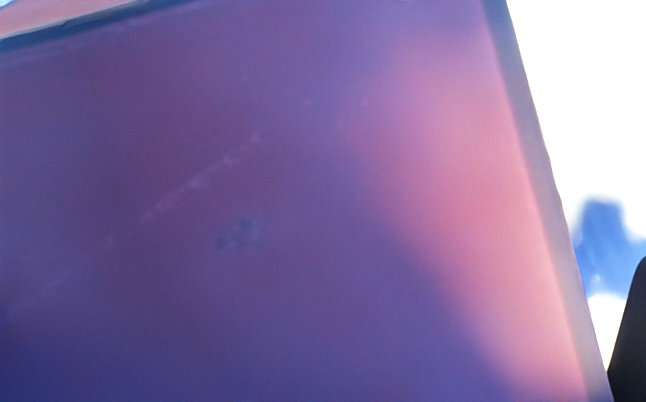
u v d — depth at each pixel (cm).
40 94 9.2
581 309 10.0
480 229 9.8
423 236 9.7
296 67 9.4
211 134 9.4
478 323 9.9
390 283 9.8
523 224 9.8
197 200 9.5
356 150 9.5
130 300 9.6
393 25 9.4
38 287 9.5
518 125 9.7
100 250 9.5
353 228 9.6
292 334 9.7
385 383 9.9
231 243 9.6
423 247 9.7
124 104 9.3
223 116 9.4
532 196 9.8
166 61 9.2
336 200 9.6
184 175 9.4
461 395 10.0
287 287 9.7
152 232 9.5
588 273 15.5
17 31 9.2
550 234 9.9
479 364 10.0
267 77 9.3
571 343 10.1
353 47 9.4
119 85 9.2
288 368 9.8
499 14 9.5
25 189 9.3
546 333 10.0
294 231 9.6
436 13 9.4
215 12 9.2
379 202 9.6
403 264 9.7
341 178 9.5
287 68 9.3
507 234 9.8
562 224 9.9
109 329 9.6
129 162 9.3
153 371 9.7
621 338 13.2
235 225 9.5
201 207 9.5
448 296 9.8
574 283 10.0
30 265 9.4
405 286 9.8
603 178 15.2
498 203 9.7
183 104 9.3
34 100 9.2
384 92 9.5
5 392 9.6
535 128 9.7
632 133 15.2
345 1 9.3
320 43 9.3
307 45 9.3
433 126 9.6
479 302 9.9
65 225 9.4
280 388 9.8
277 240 9.6
